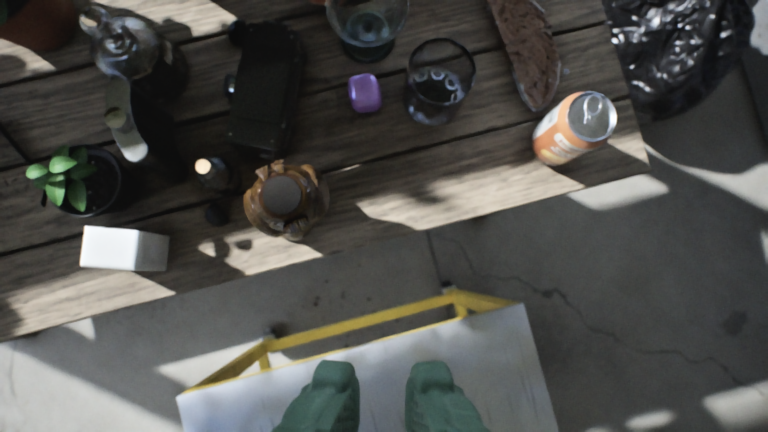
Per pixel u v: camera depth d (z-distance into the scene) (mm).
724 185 1571
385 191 676
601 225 1548
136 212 662
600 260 1541
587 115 568
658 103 1334
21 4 586
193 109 674
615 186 1558
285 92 606
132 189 639
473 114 687
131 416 1462
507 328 791
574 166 687
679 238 1554
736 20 1207
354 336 1500
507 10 685
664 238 1552
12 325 647
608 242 1545
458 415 190
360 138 679
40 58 671
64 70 674
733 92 1593
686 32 1216
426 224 674
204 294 1493
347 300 1506
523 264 1532
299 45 629
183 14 682
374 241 671
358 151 678
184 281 658
